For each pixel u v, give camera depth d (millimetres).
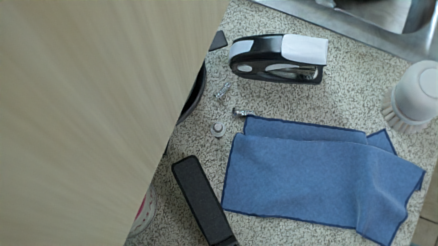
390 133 809
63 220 193
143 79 226
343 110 819
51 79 142
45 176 162
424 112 709
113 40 176
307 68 787
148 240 779
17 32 116
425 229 1613
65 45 142
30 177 152
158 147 304
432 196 1636
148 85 237
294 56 732
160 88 259
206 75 835
